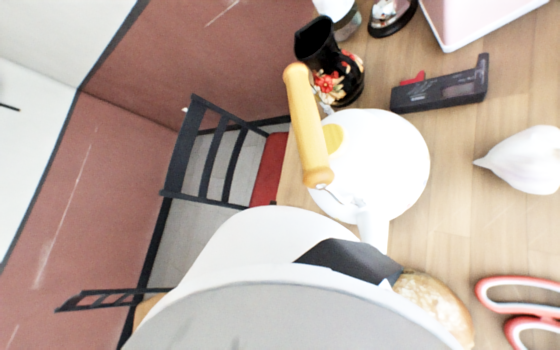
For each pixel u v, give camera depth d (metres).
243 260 0.054
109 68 1.334
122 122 2.031
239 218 0.079
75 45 1.175
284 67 0.970
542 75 0.267
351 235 0.081
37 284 1.694
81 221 1.848
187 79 1.254
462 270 0.263
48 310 1.748
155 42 0.994
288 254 0.056
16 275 1.619
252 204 0.924
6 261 1.583
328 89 0.376
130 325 2.171
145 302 1.290
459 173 0.287
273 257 0.054
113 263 2.033
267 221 0.072
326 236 0.069
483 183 0.271
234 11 0.743
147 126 2.192
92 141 1.876
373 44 0.421
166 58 1.096
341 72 0.353
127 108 2.013
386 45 0.403
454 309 0.228
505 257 0.246
